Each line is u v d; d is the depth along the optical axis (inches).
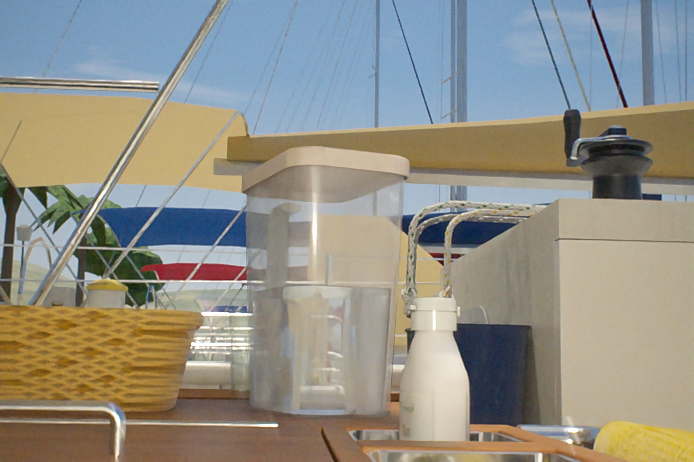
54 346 31.67
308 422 28.47
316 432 24.64
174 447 19.85
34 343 31.54
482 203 52.67
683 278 46.17
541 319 48.81
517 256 54.28
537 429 27.72
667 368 45.49
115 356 32.10
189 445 20.36
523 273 52.79
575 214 46.27
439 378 23.86
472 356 49.19
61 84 79.02
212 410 34.35
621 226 46.33
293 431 24.83
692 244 46.44
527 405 51.14
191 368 69.71
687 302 46.01
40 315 31.32
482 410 48.99
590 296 45.74
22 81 78.80
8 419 26.33
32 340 31.52
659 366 45.48
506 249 57.05
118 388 32.20
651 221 46.47
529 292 51.37
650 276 46.07
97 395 32.08
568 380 45.10
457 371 24.08
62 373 31.80
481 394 49.06
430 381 23.92
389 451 20.87
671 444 21.39
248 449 19.72
